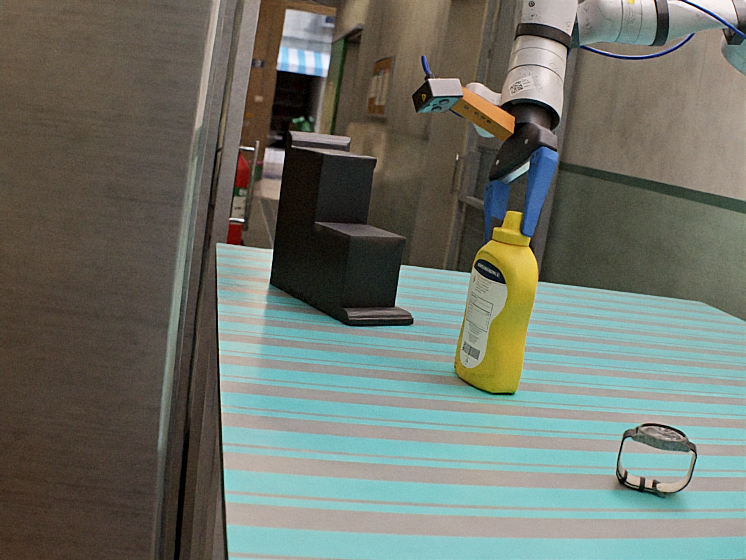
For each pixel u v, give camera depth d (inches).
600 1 40.77
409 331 44.56
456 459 27.80
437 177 200.04
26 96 19.76
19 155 20.02
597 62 109.73
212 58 33.10
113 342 21.40
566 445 30.64
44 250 20.61
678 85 88.10
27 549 22.11
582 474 27.97
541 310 56.01
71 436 21.69
